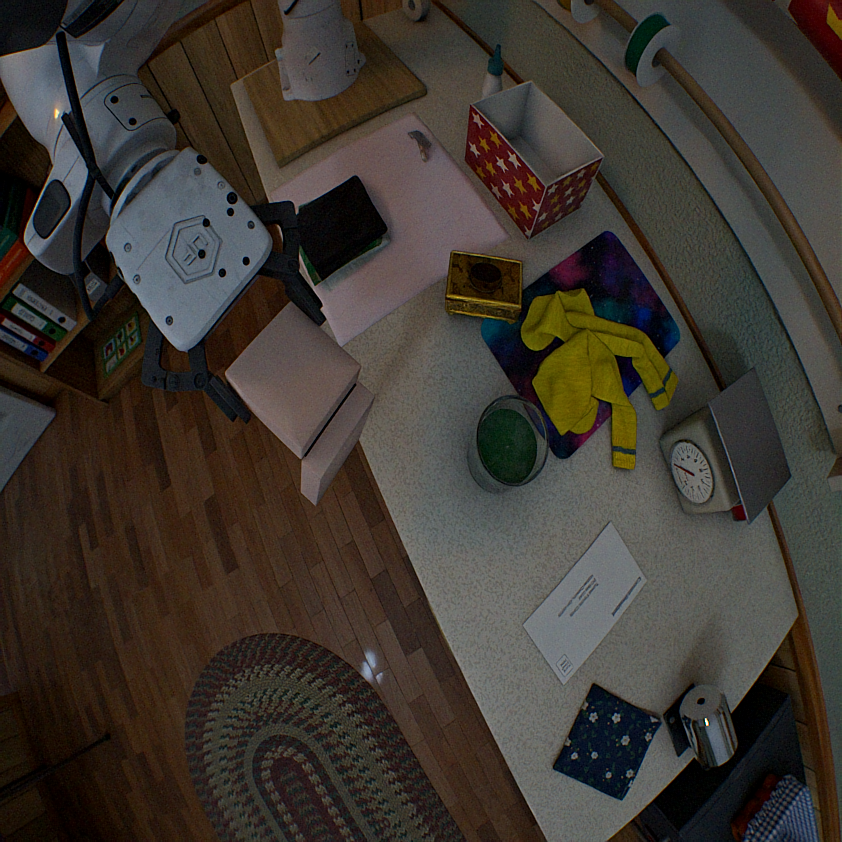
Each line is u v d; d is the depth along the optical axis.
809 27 0.113
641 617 0.406
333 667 1.204
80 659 1.146
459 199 0.512
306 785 1.110
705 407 0.417
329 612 1.244
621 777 0.363
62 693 1.100
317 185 0.517
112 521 1.277
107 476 1.313
